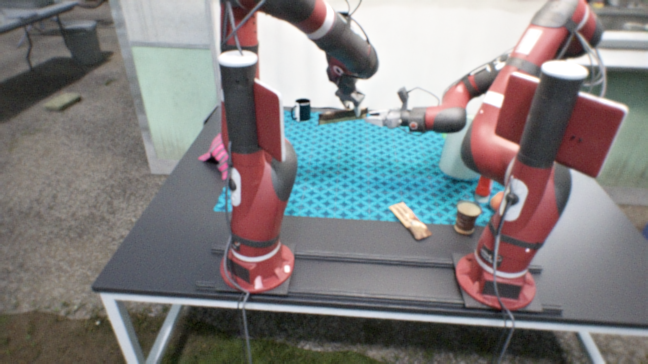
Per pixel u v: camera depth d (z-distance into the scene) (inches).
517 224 39.72
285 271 46.65
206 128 79.42
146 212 57.59
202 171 66.61
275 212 41.41
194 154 71.11
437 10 76.24
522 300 43.46
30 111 151.39
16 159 123.13
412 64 82.35
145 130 109.88
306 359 70.09
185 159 69.68
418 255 51.14
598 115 33.08
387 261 49.74
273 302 45.58
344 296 44.93
